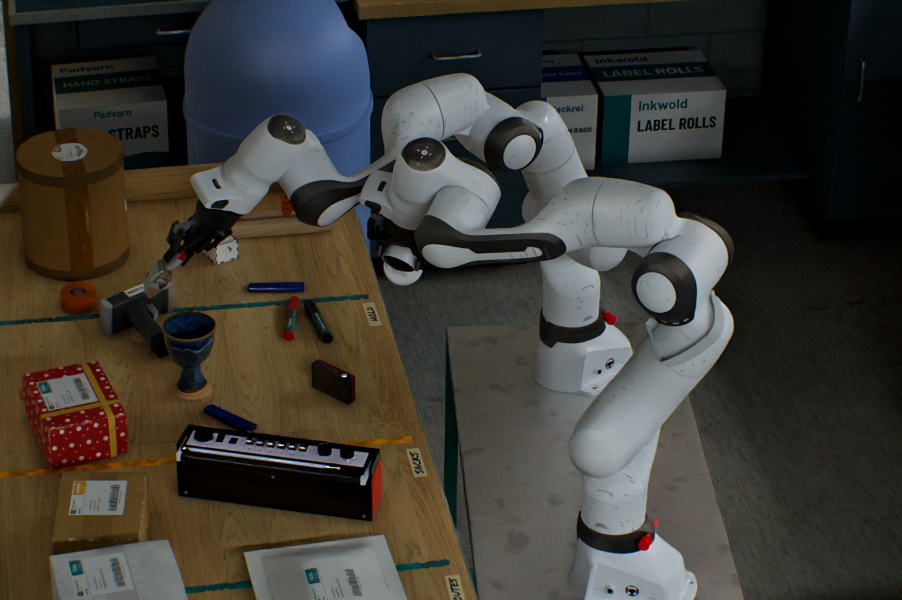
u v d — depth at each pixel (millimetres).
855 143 6341
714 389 5878
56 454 4009
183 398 4232
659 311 3513
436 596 3741
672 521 4094
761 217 6682
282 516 3924
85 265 4587
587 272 4384
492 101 4089
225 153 5453
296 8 5368
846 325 6163
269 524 3903
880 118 6314
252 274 4635
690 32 6828
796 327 6150
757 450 5640
